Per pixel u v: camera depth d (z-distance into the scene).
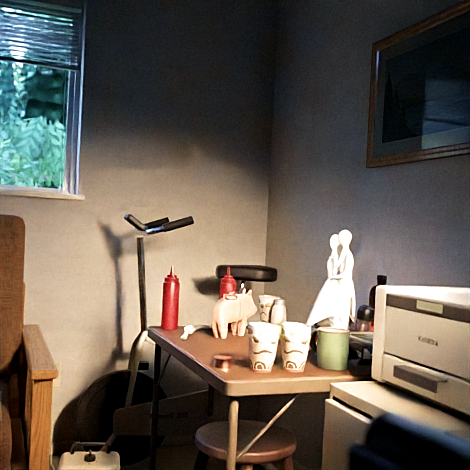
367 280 2.245
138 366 2.431
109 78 2.790
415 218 2.004
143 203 2.862
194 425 2.488
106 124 2.790
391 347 1.295
